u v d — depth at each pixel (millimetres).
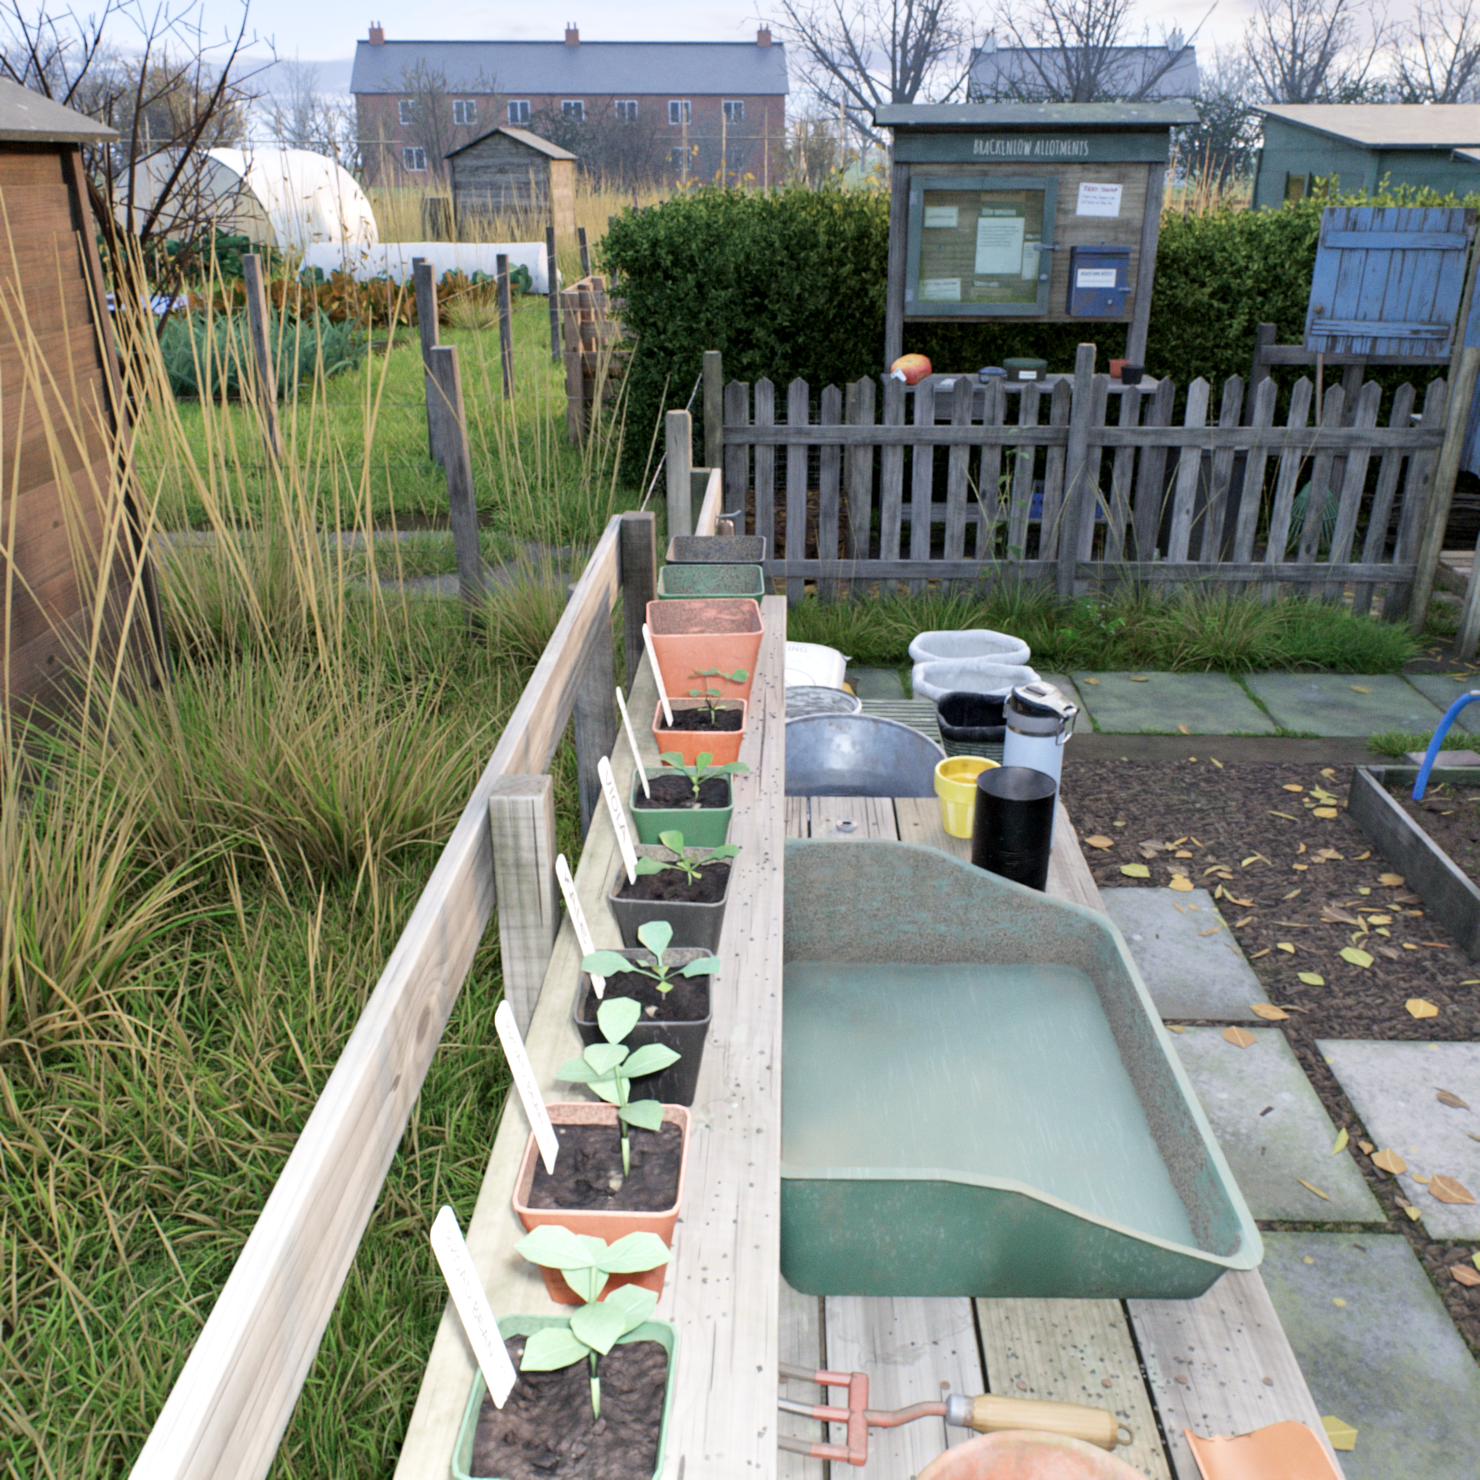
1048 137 6054
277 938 3190
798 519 5416
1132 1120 1403
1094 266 6150
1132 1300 1187
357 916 3322
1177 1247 1124
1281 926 3368
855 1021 1565
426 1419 692
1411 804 3739
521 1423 610
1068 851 1960
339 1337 2098
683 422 3613
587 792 2199
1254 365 6561
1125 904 3463
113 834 3192
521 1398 625
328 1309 709
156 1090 2745
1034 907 1657
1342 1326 2209
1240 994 3088
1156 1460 1041
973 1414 1043
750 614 1615
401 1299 2225
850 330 6874
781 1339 1148
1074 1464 884
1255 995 3085
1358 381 6544
